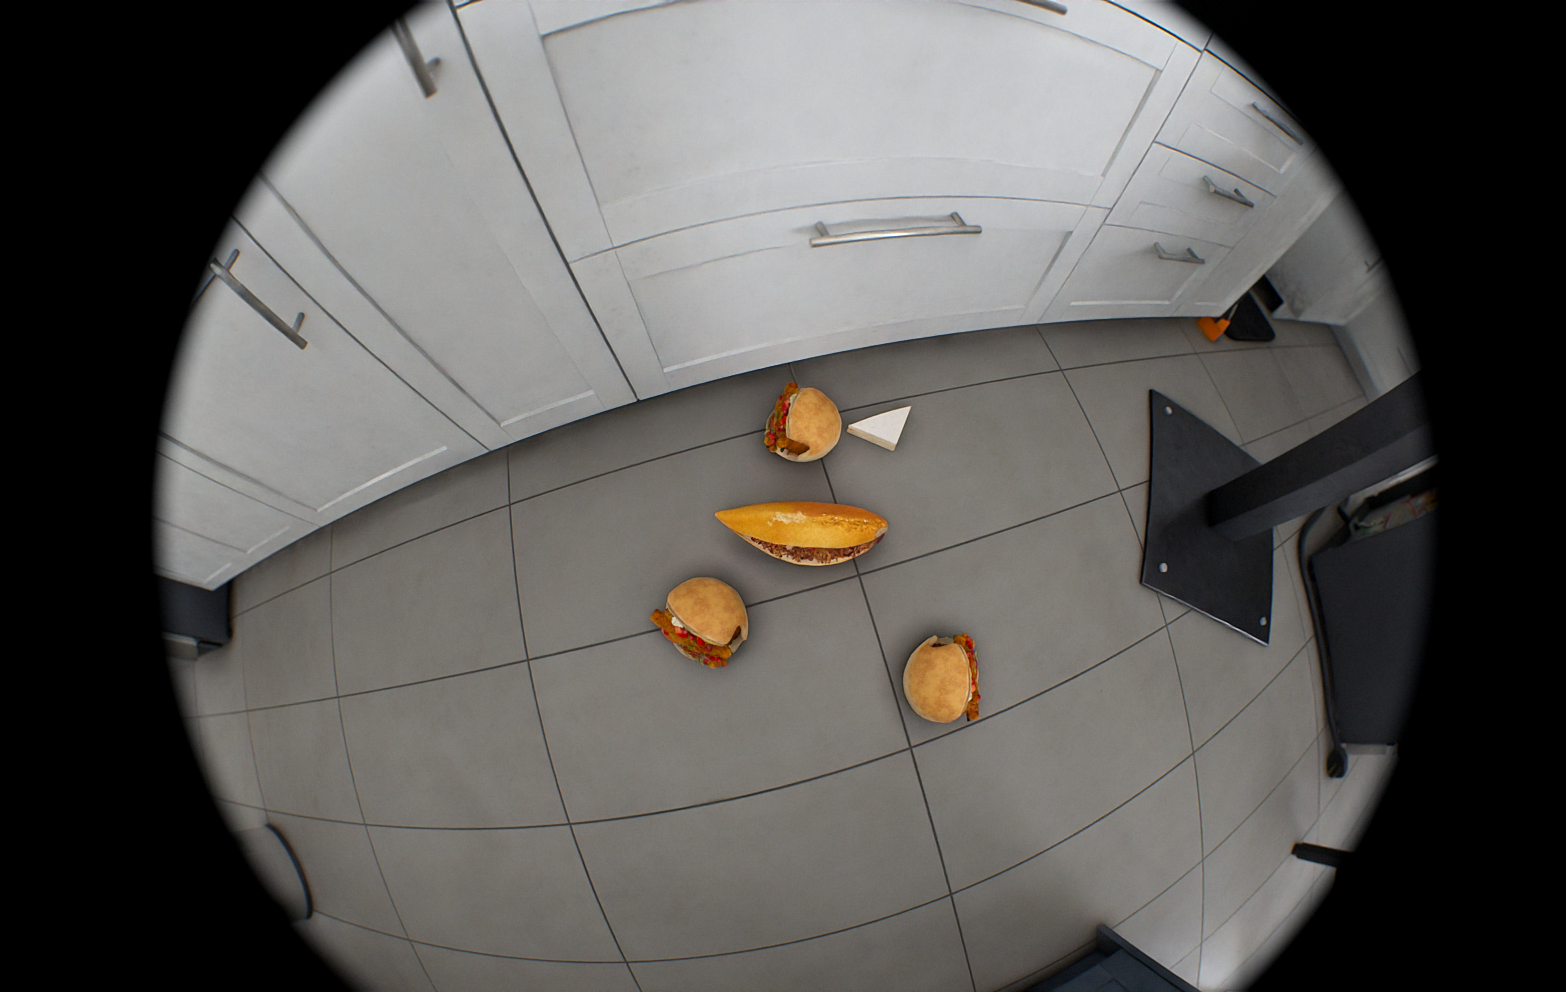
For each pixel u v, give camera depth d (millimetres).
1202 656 711
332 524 758
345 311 315
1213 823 598
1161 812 620
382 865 542
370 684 662
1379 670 476
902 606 741
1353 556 584
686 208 408
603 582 743
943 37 254
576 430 823
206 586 548
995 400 857
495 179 286
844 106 331
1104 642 723
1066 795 644
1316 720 644
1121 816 625
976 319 749
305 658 660
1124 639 724
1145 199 476
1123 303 766
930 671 637
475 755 643
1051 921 567
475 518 769
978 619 736
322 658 665
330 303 292
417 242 307
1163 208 484
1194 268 661
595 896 583
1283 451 871
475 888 560
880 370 868
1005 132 374
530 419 664
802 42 254
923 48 267
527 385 598
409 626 703
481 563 745
